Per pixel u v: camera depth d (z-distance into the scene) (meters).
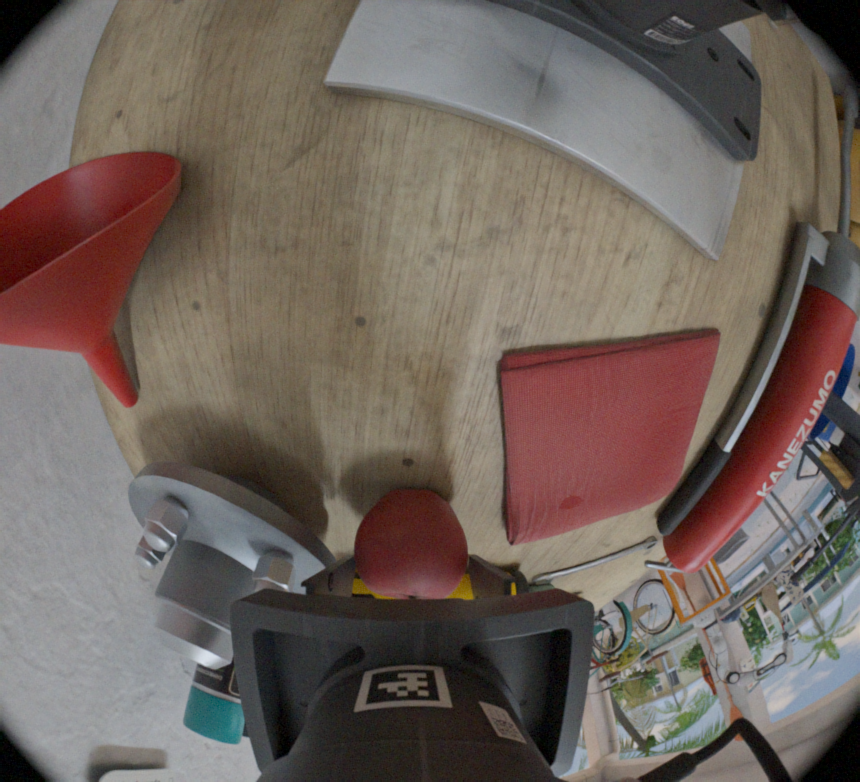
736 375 0.140
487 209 0.104
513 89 0.069
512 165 0.093
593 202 0.099
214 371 0.139
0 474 0.051
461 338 0.133
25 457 0.075
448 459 0.170
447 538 0.143
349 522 0.202
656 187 0.082
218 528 0.134
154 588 0.202
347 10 0.051
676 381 0.134
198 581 0.115
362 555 0.140
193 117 0.071
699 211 0.084
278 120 0.080
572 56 0.056
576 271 0.115
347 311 0.126
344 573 0.130
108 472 0.162
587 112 0.070
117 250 0.051
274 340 0.132
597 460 0.165
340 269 0.116
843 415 0.393
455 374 0.142
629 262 0.111
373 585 0.136
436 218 0.106
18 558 0.050
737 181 0.070
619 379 0.134
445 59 0.063
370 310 0.126
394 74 0.066
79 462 0.129
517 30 0.052
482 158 0.093
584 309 0.124
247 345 0.132
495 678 0.055
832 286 0.060
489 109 0.074
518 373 0.134
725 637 1.128
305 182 0.096
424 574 0.131
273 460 0.172
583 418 0.147
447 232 0.109
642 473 0.168
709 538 0.168
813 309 0.082
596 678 2.499
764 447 0.129
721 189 0.075
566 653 0.060
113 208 0.078
